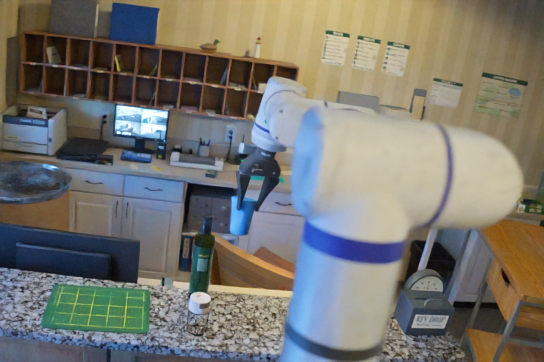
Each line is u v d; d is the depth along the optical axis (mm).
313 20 3281
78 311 1333
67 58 2970
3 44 2875
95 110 3332
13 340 1301
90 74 3046
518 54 3502
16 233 1535
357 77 3444
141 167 3065
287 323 558
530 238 2707
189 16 3190
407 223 510
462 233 3643
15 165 2734
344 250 495
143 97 3332
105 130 3372
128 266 1607
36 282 1428
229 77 3348
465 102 3588
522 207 3413
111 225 3134
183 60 3054
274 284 2502
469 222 513
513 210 3455
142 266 3248
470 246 3509
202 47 3131
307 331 526
